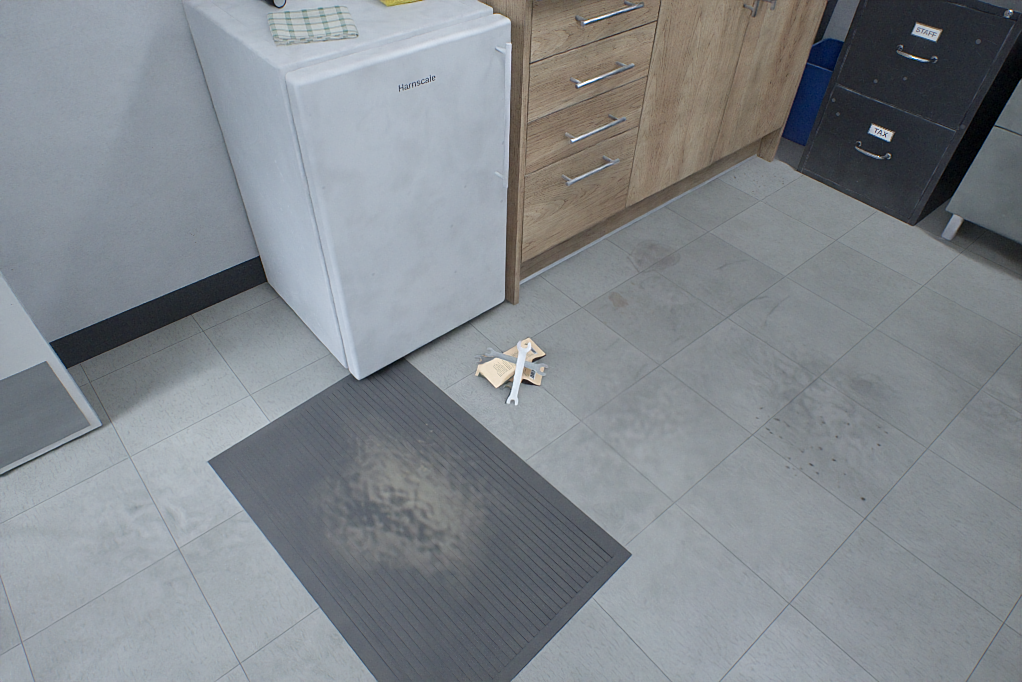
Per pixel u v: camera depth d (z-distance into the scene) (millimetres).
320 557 1417
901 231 2310
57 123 1452
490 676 1255
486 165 1577
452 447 1621
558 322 1949
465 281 1771
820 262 2177
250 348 1849
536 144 1658
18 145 1427
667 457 1621
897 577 1417
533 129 1620
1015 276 2147
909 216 2323
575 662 1281
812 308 2017
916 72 2105
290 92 1188
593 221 2023
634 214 2287
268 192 1569
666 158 2096
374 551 1426
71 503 1498
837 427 1698
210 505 1502
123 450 1601
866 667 1286
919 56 2078
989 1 1896
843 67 2268
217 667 1261
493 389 1762
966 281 2124
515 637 1306
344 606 1342
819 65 2761
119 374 1771
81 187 1556
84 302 1714
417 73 1307
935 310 2022
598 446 1640
